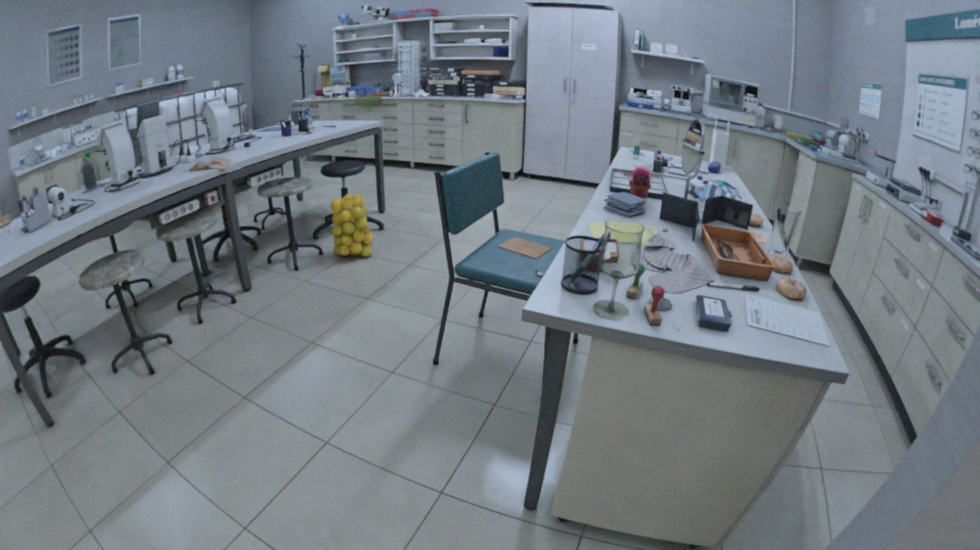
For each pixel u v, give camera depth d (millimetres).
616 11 3516
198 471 1199
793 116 3466
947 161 1262
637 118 3644
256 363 1785
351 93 4940
